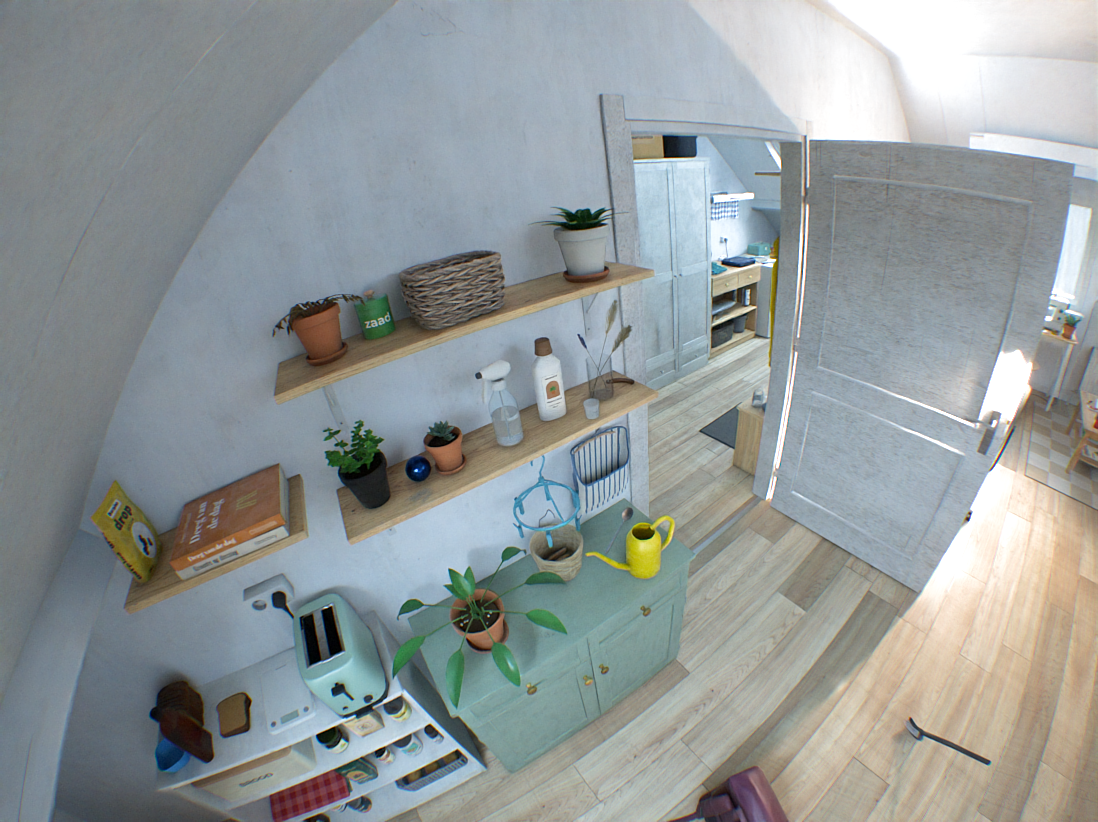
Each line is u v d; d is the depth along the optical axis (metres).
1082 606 1.141
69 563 0.484
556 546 1.358
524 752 1.242
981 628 1.333
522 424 1.085
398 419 0.961
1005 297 1.013
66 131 0.123
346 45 0.591
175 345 0.624
